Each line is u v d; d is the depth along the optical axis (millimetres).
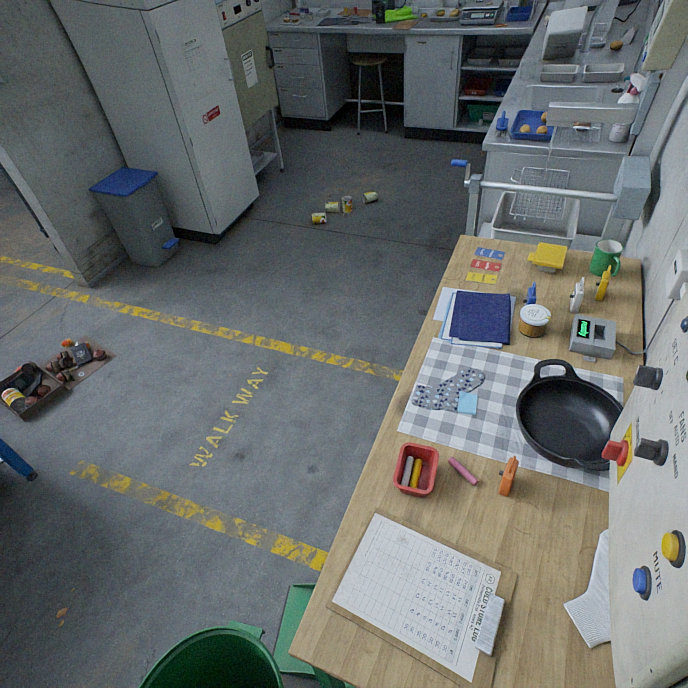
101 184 3097
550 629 915
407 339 2729
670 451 586
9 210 4148
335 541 1057
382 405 2410
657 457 600
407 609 949
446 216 3619
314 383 2546
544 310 1432
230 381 2601
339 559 1030
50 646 1787
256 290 3151
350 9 4586
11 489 2238
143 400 2552
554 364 1231
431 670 882
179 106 2871
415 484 1116
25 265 3540
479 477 1139
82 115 3005
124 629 1789
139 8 2572
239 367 2669
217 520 2049
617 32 3348
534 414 1237
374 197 3814
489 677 867
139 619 1806
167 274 3346
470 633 914
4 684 1744
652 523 596
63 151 2936
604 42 3173
